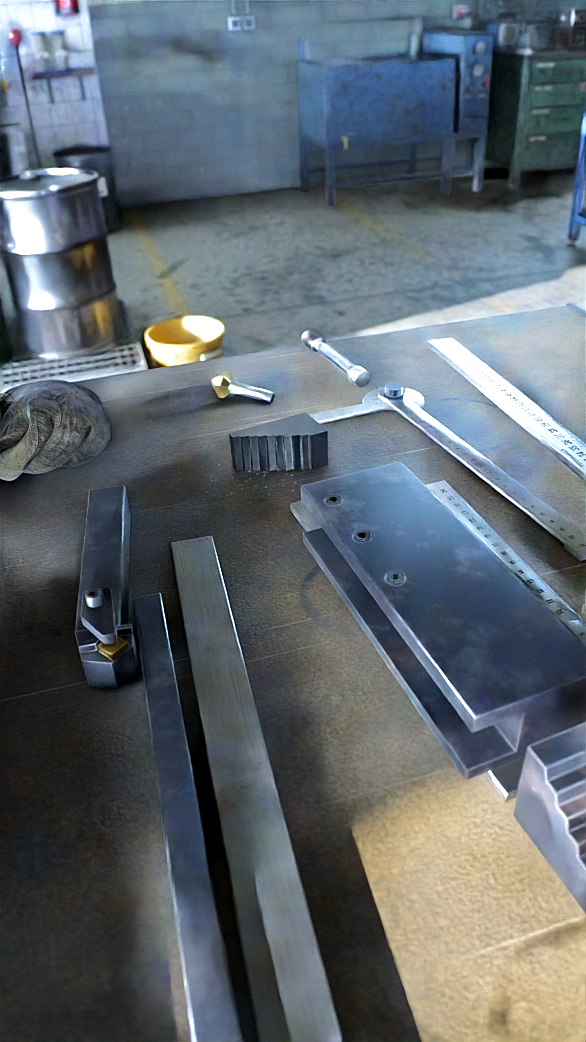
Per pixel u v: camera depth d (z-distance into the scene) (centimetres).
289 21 534.6
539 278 395.7
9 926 30.5
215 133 562.8
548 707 33.7
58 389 59.4
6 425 56.5
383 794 34.9
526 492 53.5
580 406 64.9
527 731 34.2
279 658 42.3
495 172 618.6
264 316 366.4
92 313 278.6
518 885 31.0
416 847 32.6
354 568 41.7
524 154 562.0
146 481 58.1
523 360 73.1
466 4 559.7
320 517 45.1
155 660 40.3
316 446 57.3
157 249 472.1
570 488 54.7
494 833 33.0
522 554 48.8
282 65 549.5
